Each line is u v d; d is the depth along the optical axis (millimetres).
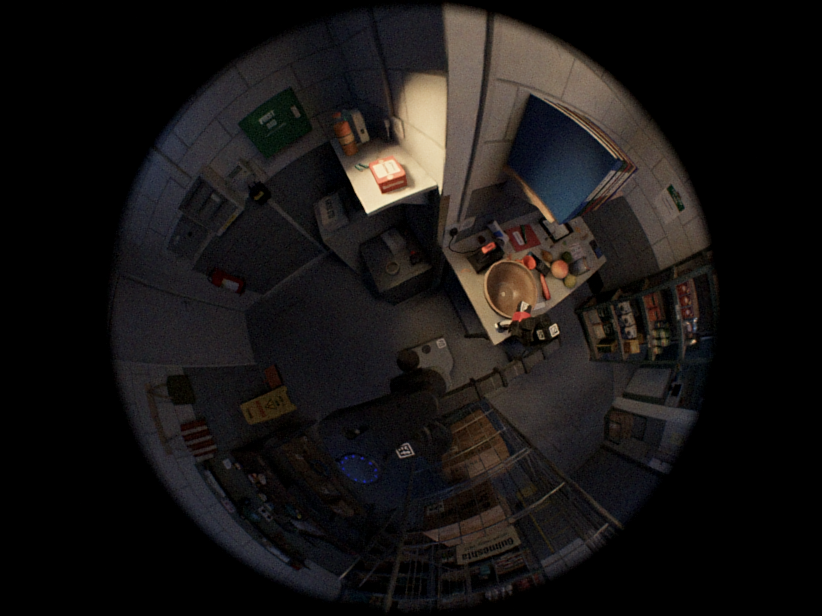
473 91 180
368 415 215
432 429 431
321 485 1166
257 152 514
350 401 1565
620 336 897
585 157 180
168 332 536
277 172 741
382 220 1164
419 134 394
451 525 360
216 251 863
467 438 1010
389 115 413
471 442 951
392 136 564
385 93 307
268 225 1071
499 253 864
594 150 140
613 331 1050
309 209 1193
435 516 454
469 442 962
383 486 1361
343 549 439
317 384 1617
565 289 853
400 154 551
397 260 1221
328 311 1733
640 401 747
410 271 1200
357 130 495
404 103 315
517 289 854
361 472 197
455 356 1560
